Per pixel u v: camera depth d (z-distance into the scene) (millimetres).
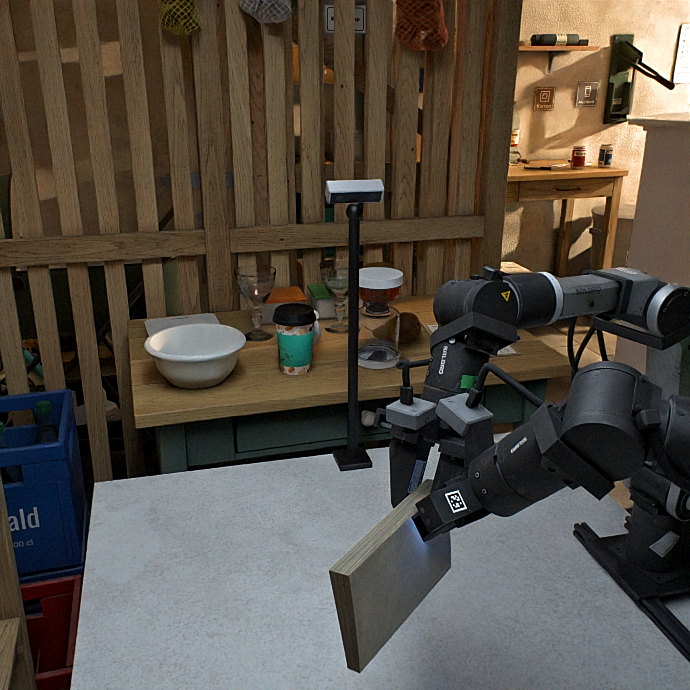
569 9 3975
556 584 1064
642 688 893
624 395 537
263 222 2094
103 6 3367
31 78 3380
